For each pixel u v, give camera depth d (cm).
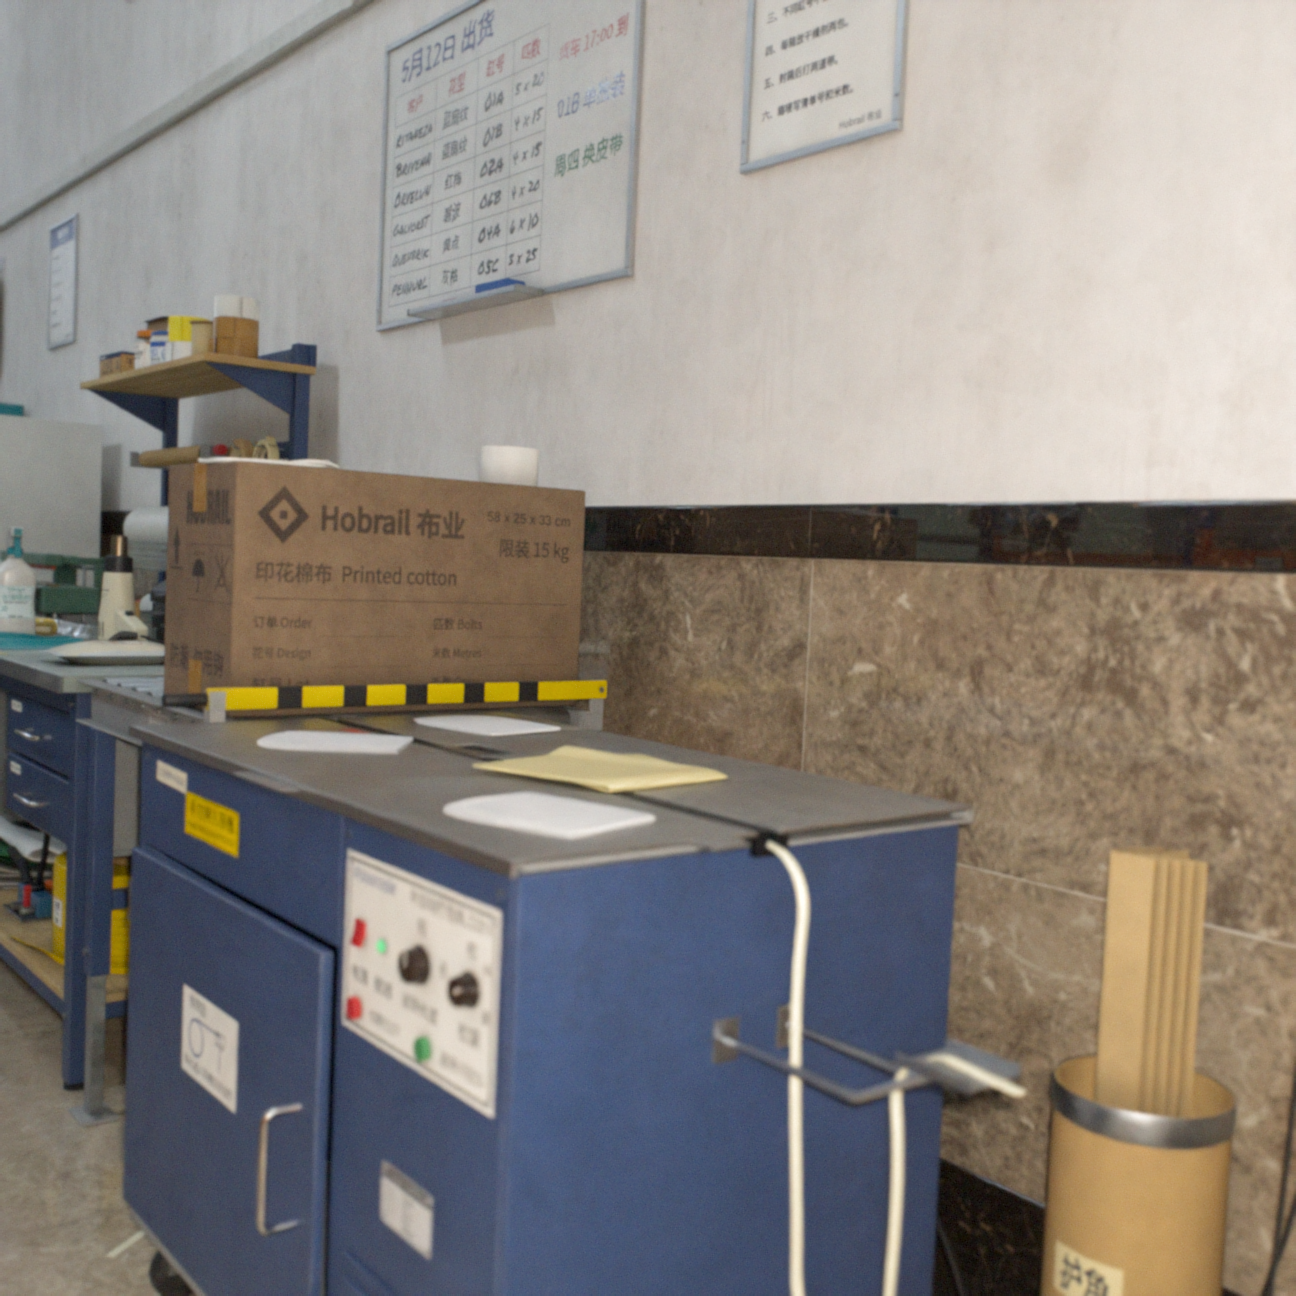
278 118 353.4
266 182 359.2
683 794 142.5
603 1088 115.9
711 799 140.2
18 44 544.6
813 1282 134.3
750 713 212.7
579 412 251.1
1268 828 149.0
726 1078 124.9
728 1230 126.5
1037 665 172.0
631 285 239.2
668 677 228.2
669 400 231.1
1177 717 157.3
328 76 331.0
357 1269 129.7
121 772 251.7
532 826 119.9
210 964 155.2
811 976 131.0
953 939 182.2
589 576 245.4
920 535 185.3
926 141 188.3
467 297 267.2
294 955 138.0
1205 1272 138.6
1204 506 153.7
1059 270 171.8
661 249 232.8
